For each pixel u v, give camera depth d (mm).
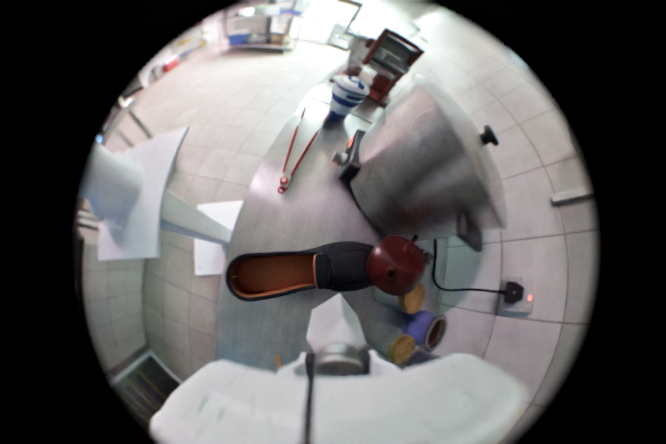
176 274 696
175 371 521
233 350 205
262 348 227
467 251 353
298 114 285
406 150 144
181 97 551
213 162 834
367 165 221
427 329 246
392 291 199
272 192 258
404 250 201
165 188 163
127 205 100
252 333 224
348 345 104
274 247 254
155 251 151
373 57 238
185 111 636
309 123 294
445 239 433
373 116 375
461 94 309
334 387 63
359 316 300
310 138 292
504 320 186
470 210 130
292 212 269
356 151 241
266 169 255
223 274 217
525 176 157
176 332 626
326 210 292
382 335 318
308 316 264
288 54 1106
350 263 225
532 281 131
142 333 420
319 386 64
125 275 337
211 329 761
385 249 200
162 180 155
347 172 260
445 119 83
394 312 333
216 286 819
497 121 195
